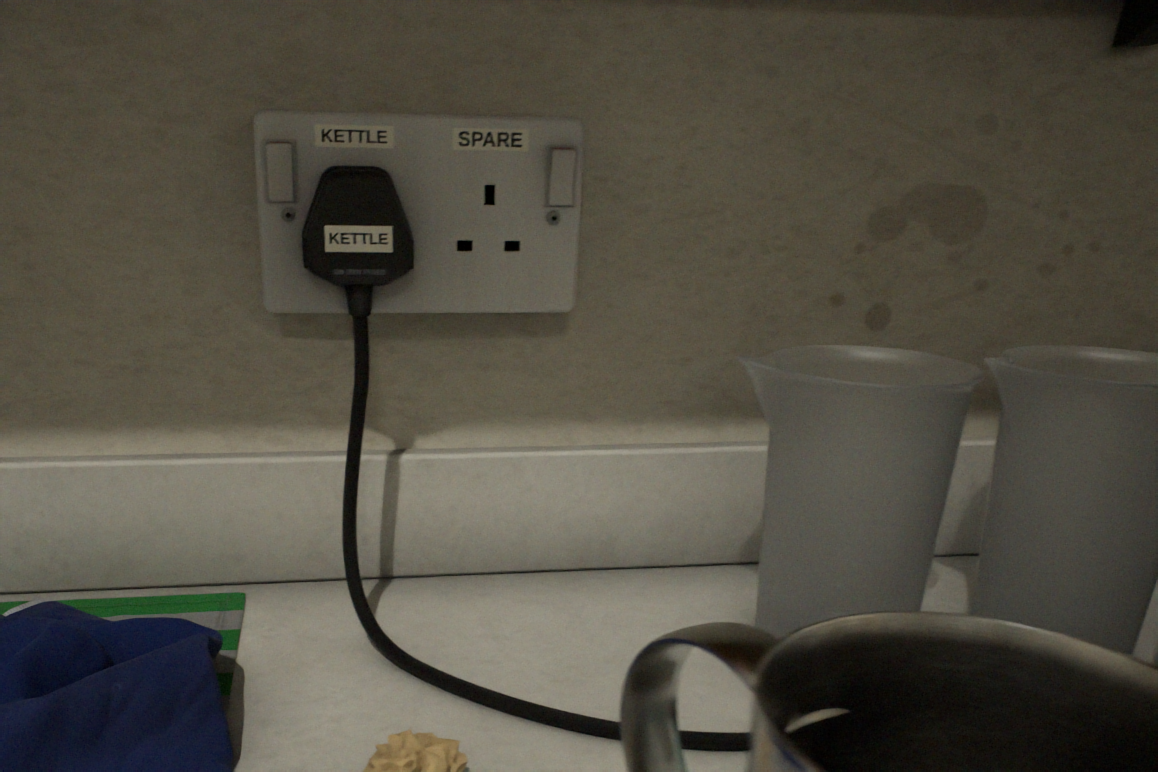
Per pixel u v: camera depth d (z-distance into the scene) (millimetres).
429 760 355
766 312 557
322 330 525
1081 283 578
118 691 370
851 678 221
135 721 374
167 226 497
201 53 474
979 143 542
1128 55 538
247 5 470
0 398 513
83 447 527
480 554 563
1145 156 558
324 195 442
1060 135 547
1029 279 573
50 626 395
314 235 446
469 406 550
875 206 545
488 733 417
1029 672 215
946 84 529
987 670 219
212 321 515
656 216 530
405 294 481
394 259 454
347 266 452
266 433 539
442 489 547
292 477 532
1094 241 571
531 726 423
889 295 564
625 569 581
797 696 214
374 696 443
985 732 224
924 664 222
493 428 556
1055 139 547
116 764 369
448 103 497
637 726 272
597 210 525
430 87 493
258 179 455
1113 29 532
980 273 567
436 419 550
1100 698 207
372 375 536
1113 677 205
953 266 563
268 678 456
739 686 458
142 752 374
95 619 484
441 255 478
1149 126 553
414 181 465
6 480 512
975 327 578
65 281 499
